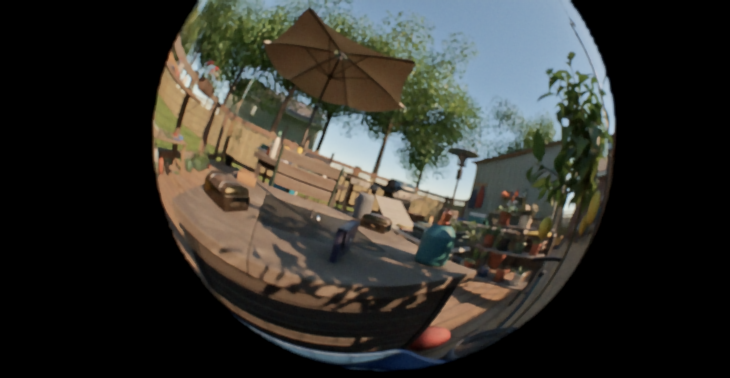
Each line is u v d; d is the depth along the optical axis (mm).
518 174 4619
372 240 628
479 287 1324
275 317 184
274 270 205
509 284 925
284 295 223
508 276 1526
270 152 1624
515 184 4591
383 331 306
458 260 2128
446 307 944
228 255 165
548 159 3787
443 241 476
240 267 171
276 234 355
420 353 302
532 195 3913
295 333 186
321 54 2587
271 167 1528
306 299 244
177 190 655
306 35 1884
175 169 890
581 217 3147
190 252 230
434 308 393
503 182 5007
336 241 346
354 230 425
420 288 329
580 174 170
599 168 2801
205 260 134
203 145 2090
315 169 1167
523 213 1567
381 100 3062
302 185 1150
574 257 833
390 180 5314
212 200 285
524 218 1531
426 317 378
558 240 2519
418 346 342
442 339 356
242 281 182
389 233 826
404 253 557
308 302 244
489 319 573
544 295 424
